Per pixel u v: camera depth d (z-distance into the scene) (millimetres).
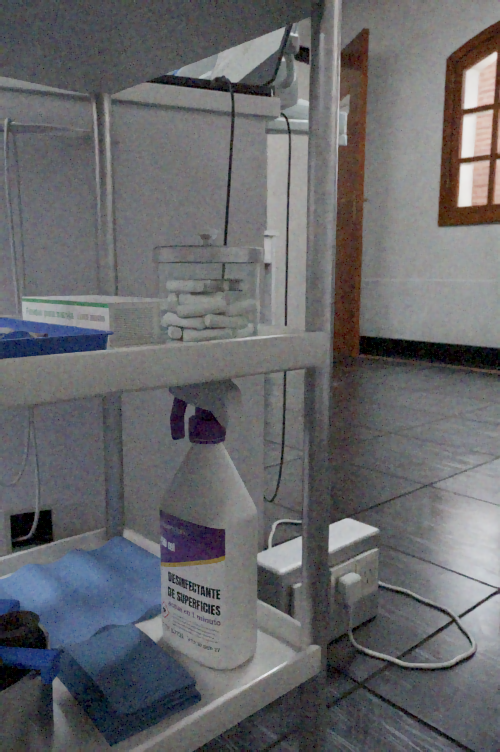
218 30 570
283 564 906
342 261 4404
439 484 1714
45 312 673
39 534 1098
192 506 573
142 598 689
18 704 432
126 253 867
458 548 1317
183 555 584
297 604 899
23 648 461
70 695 551
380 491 1657
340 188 4403
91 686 539
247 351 487
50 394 384
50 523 1101
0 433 838
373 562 1013
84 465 887
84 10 530
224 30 570
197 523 568
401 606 1087
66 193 826
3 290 814
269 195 5256
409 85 4207
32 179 808
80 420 876
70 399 395
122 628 615
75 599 687
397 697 857
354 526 1043
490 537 1373
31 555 793
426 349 4291
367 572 1005
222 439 583
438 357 4230
